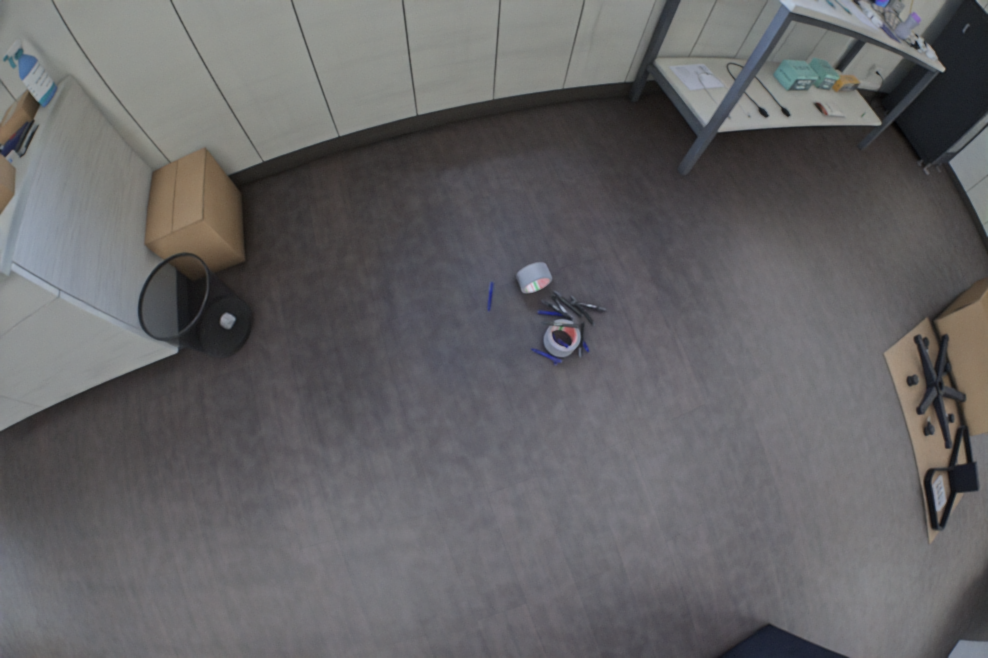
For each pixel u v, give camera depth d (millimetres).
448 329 1200
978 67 853
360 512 1027
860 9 801
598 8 1104
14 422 880
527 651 930
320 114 1191
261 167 1286
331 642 901
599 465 1103
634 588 996
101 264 745
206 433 1055
